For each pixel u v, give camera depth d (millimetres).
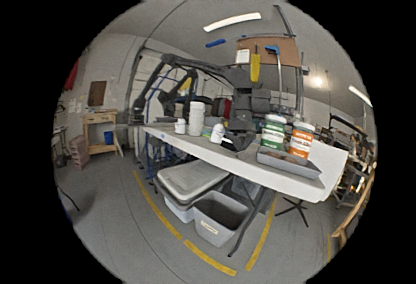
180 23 863
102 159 1120
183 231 595
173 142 446
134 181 996
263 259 348
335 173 364
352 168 432
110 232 269
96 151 1008
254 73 648
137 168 1288
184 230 607
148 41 1164
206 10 540
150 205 754
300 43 701
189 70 760
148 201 793
